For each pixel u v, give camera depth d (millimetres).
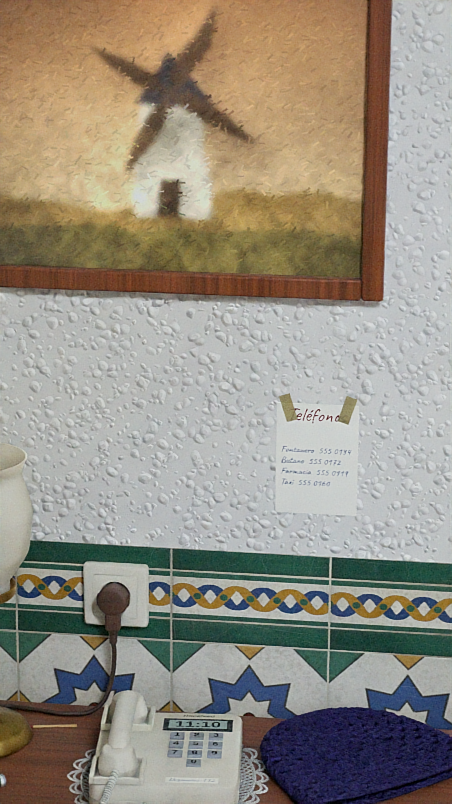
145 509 2472
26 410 2459
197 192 2348
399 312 2360
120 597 2472
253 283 2355
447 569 2438
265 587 2478
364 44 2274
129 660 2530
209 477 2449
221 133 2325
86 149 2352
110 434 2452
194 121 2325
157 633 2515
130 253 2380
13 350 2440
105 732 2370
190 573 2487
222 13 2287
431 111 2292
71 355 2431
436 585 2446
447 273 2340
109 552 2494
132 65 2318
